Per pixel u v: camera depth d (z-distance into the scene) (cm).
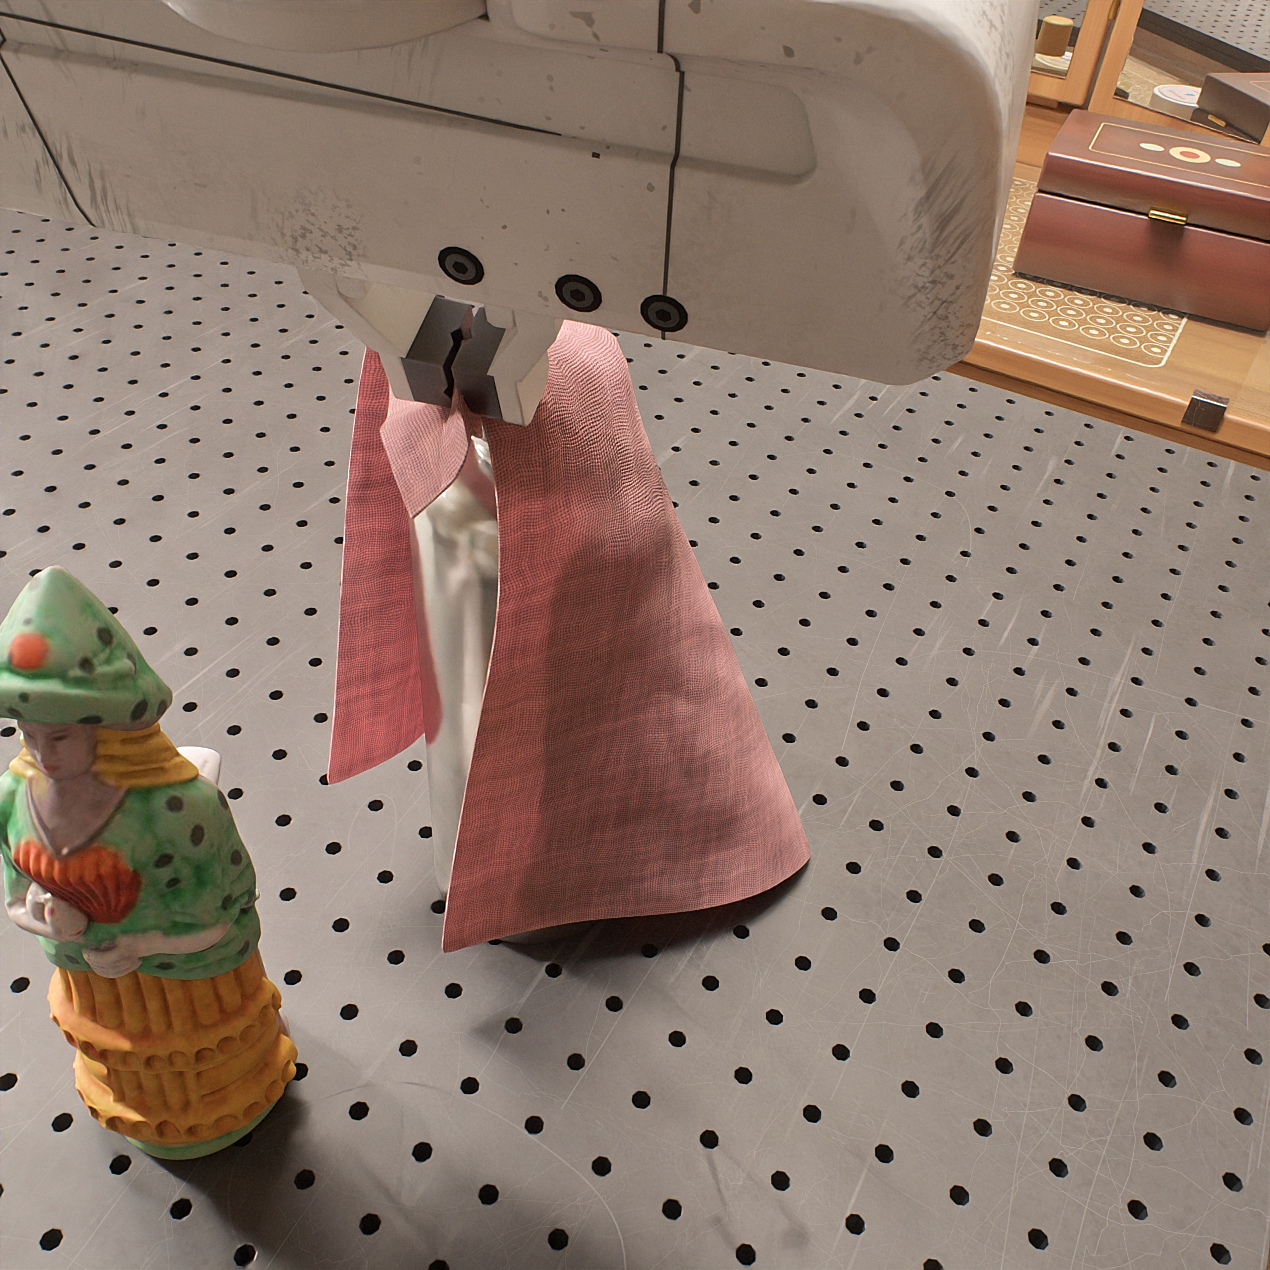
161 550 56.8
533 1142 36.2
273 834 44.5
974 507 64.5
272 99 17.6
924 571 59.8
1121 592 59.5
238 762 47.0
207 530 58.3
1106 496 66.4
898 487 65.5
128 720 25.2
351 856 43.9
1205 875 46.0
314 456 63.9
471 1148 36.0
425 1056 38.1
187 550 57.0
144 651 51.5
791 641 54.9
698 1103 37.6
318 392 68.9
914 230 15.9
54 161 20.3
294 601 54.7
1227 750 51.4
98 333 72.4
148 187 20.2
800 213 16.6
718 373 73.9
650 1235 34.4
